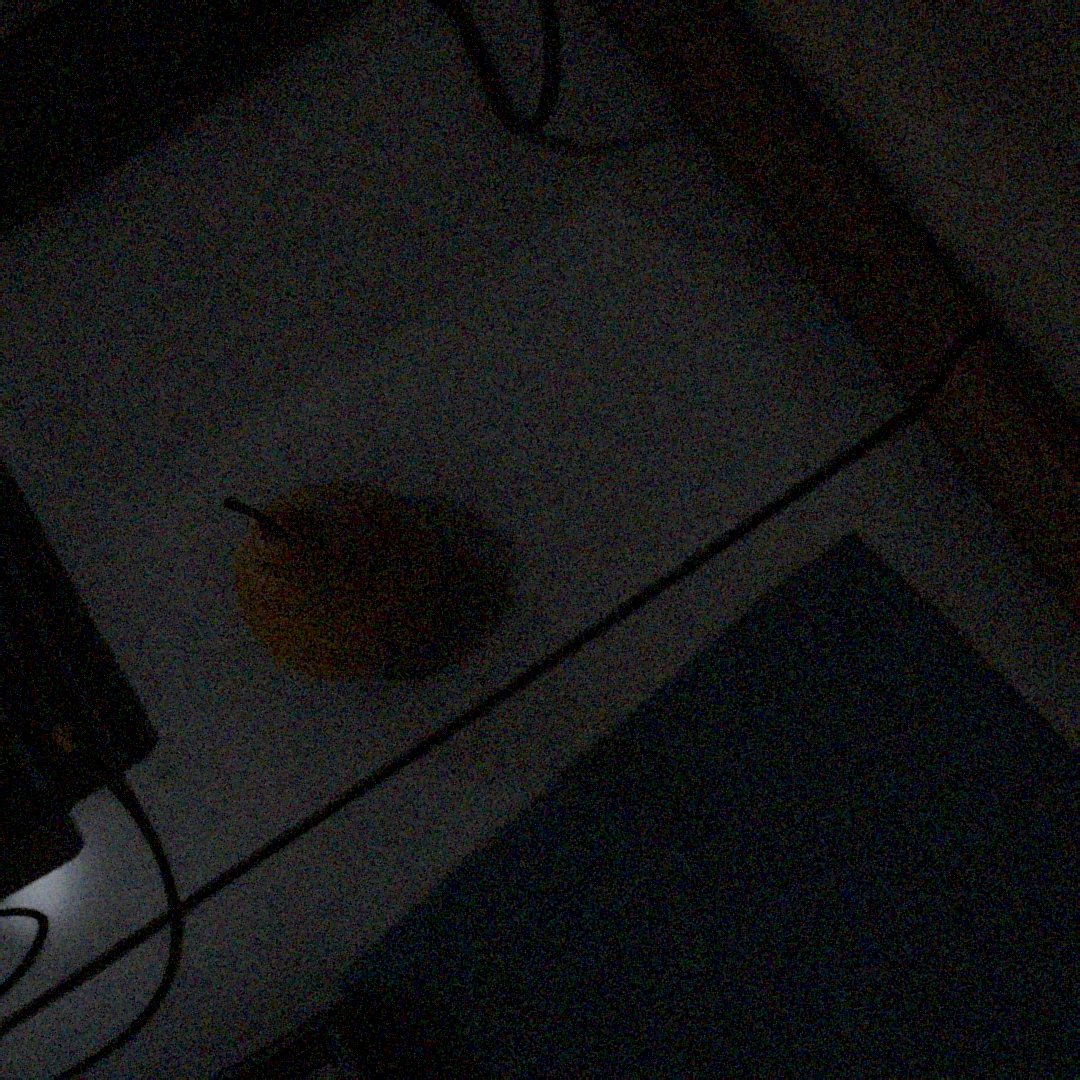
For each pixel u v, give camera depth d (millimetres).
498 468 475
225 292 499
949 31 333
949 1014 420
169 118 518
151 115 519
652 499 468
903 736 442
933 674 446
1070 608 445
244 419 486
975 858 431
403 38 520
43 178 511
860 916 428
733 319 482
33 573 468
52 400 493
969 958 424
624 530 466
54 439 489
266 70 520
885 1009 419
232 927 443
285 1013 436
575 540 467
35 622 453
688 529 465
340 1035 385
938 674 446
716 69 443
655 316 484
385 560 406
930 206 401
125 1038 435
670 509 467
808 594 455
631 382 479
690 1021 426
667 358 480
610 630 459
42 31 446
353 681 460
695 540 464
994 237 377
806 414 472
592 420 477
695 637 456
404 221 500
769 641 452
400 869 444
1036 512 424
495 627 462
